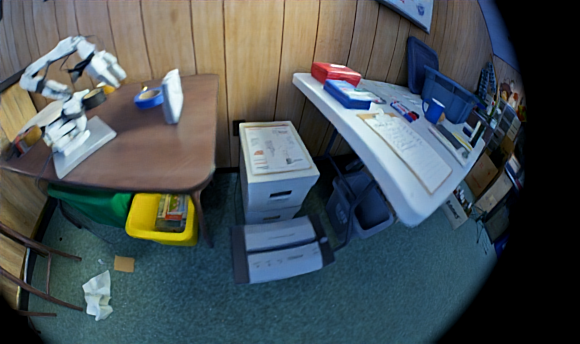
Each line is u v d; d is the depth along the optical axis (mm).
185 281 583
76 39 198
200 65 706
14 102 397
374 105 485
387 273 471
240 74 752
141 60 647
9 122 362
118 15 490
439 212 619
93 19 461
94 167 257
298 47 684
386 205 603
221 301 513
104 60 285
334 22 600
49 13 325
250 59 710
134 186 232
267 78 775
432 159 244
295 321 404
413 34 573
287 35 647
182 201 840
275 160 598
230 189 1065
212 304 497
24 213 386
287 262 379
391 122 386
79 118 277
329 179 1098
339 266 601
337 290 494
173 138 336
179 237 535
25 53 373
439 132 306
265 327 396
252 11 574
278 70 753
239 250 424
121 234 735
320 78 623
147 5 497
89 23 466
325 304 448
